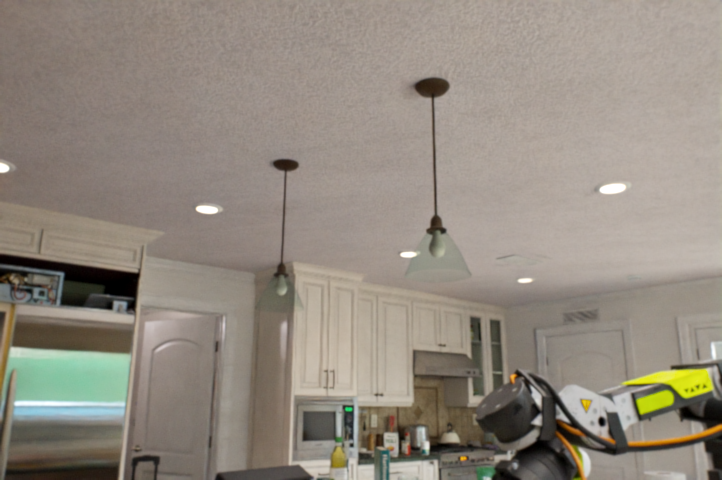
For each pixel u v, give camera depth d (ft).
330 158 9.167
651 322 18.631
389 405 18.327
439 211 11.628
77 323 11.886
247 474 2.122
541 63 6.594
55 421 11.298
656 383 2.420
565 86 7.064
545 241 13.688
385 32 6.065
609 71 6.743
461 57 6.491
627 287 18.874
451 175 9.811
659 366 18.218
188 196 10.882
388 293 19.107
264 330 16.566
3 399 10.834
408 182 10.130
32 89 7.210
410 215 11.884
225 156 9.119
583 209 11.455
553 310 21.325
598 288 19.063
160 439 16.766
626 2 5.592
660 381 2.371
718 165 9.336
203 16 5.834
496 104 7.496
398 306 19.327
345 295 16.786
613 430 2.186
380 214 11.834
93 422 11.715
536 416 2.136
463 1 5.593
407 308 19.533
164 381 17.208
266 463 15.355
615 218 11.988
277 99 7.408
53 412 11.306
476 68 6.700
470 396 20.639
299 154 9.028
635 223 12.305
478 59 6.526
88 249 12.237
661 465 17.682
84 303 13.283
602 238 13.414
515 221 12.225
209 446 15.956
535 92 7.203
